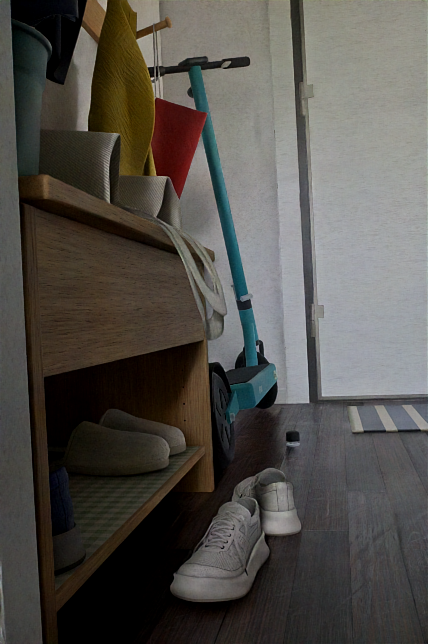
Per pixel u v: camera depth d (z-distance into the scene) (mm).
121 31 1488
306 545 942
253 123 2410
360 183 2348
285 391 2398
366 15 2332
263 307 2417
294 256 2380
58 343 601
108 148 774
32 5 1077
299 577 829
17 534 465
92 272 692
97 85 1465
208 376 1261
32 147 643
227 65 2076
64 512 652
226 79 2426
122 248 793
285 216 2383
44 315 575
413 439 1649
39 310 561
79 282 656
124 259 799
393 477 1292
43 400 561
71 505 667
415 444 1588
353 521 1038
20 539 469
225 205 2115
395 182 2325
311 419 2028
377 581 804
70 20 1274
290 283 2385
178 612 746
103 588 823
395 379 2338
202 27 2439
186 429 1255
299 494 1206
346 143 2354
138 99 1496
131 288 821
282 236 2387
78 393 1295
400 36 2312
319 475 1338
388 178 2329
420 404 2186
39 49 640
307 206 2380
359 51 2339
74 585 629
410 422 1859
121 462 1030
